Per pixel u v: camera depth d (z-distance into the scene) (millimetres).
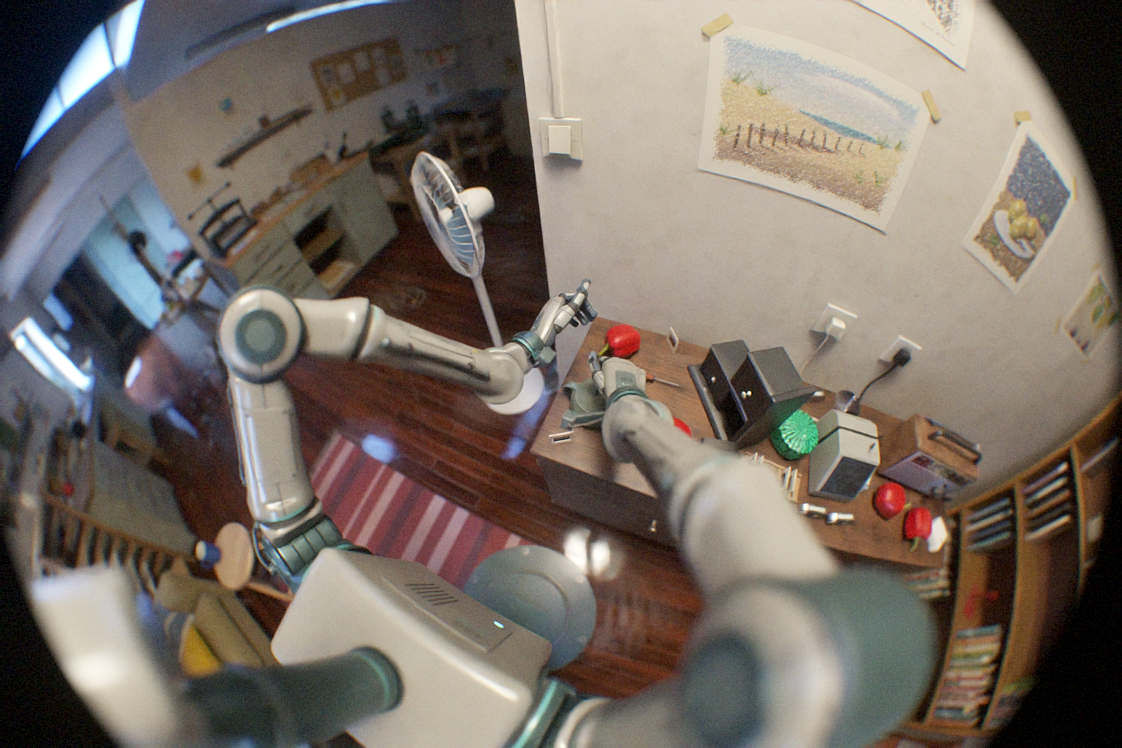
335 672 140
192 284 1461
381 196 2254
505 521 1331
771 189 451
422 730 162
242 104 1175
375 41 1805
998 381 337
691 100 394
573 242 754
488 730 166
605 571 1184
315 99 1703
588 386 685
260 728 55
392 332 346
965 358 393
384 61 2031
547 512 1343
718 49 303
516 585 1056
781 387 491
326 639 206
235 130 1245
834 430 533
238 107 1161
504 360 480
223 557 802
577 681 932
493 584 1061
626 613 1078
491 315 1256
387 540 1288
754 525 128
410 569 381
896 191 308
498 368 474
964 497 651
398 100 2455
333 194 1845
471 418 1624
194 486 1422
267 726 59
